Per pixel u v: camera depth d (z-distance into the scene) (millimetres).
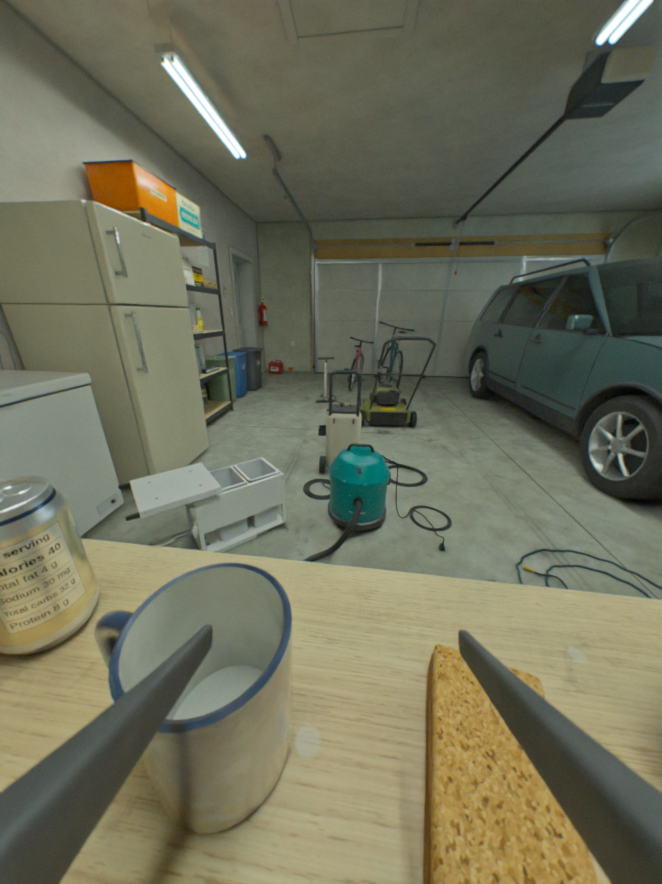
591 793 59
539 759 73
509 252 5324
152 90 2363
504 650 231
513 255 5333
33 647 217
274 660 132
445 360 6068
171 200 2549
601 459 2241
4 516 189
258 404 4205
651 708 199
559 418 2654
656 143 3046
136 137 2691
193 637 113
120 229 1628
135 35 1904
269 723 137
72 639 237
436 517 1874
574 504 2018
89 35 1910
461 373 6122
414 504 2001
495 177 3776
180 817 142
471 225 5249
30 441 1353
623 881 53
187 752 116
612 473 2142
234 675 208
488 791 143
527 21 1796
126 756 72
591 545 1658
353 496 1618
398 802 159
